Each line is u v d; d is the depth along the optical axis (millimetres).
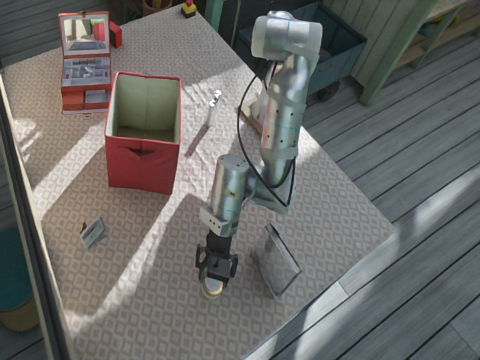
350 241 1215
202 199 1313
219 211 1009
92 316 1064
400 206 2195
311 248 1199
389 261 1982
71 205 1293
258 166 1051
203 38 1914
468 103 2748
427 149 2470
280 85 925
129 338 1028
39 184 1346
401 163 2394
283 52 925
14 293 1513
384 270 2049
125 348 1012
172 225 1249
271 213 1279
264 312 1074
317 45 880
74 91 1596
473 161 2412
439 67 3009
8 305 1494
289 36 907
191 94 1651
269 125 965
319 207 1295
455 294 1883
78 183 1351
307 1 3188
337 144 2490
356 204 1303
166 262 1167
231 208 996
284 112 928
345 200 1313
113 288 1115
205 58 1811
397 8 2339
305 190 1338
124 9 3010
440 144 2498
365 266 1963
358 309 1826
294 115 925
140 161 1204
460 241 2062
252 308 1081
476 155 2443
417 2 2221
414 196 2239
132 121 1473
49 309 473
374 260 1984
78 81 1613
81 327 1045
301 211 1284
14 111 1576
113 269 1152
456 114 2677
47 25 3335
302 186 1349
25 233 534
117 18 3291
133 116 1456
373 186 2281
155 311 1074
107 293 1105
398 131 2568
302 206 1297
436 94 2807
